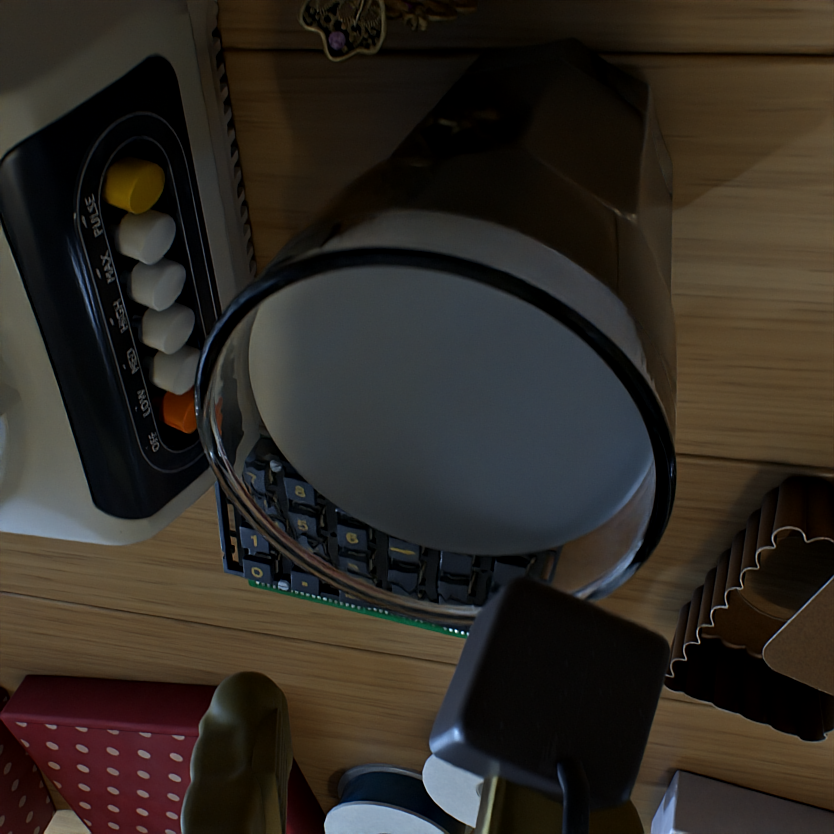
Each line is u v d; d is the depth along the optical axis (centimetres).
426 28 25.5
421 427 21.0
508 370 19.5
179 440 30.6
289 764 27.3
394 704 49.1
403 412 20.9
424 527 22.9
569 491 21.1
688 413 33.9
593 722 12.7
